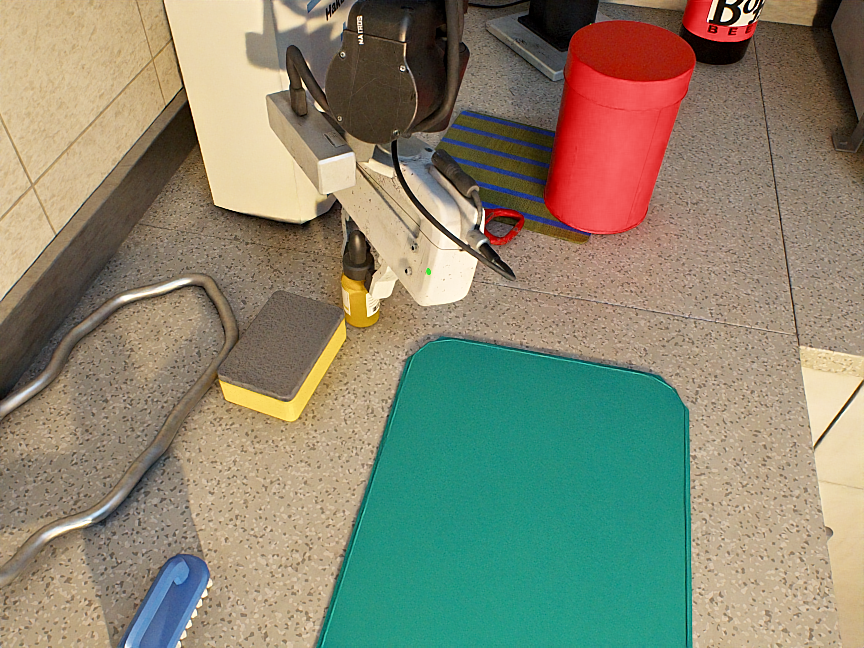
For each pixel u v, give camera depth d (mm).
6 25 515
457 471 520
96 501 502
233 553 479
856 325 624
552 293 643
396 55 402
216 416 550
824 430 693
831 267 671
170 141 727
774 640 449
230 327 595
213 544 483
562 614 455
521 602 459
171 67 735
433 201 465
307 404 559
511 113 831
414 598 460
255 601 458
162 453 523
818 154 789
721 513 505
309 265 660
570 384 574
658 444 539
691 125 822
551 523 495
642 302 637
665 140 638
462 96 853
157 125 714
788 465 531
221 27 555
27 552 460
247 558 477
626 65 591
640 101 588
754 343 608
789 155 787
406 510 500
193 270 653
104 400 558
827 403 666
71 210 621
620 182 650
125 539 484
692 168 768
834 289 652
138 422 545
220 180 673
